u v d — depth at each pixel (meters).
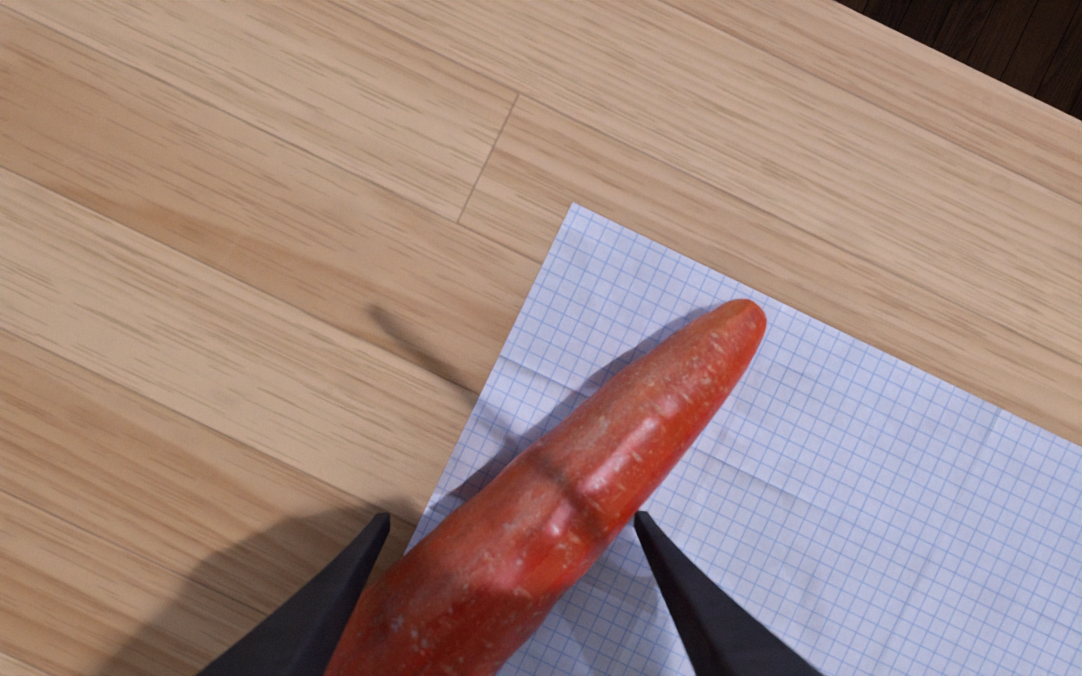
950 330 0.146
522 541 0.109
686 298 0.145
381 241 0.145
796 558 0.146
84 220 0.144
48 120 0.144
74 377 0.144
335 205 0.145
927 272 0.146
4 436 0.144
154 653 0.145
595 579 0.145
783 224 0.146
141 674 0.145
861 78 0.146
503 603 0.106
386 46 0.145
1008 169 0.146
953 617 0.146
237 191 0.145
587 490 0.111
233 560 0.145
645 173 0.146
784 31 0.146
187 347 0.145
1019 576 0.146
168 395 0.145
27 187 0.144
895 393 0.146
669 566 0.107
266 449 0.145
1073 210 0.146
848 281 0.146
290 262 0.145
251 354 0.145
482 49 0.145
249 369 0.145
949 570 0.146
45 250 0.144
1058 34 1.012
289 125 0.145
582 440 0.117
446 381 0.145
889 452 0.146
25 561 0.144
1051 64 1.012
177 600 0.145
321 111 0.145
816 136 0.146
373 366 0.145
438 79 0.145
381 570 0.145
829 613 0.146
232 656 0.077
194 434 0.145
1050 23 1.012
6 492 0.144
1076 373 0.146
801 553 0.146
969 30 1.011
